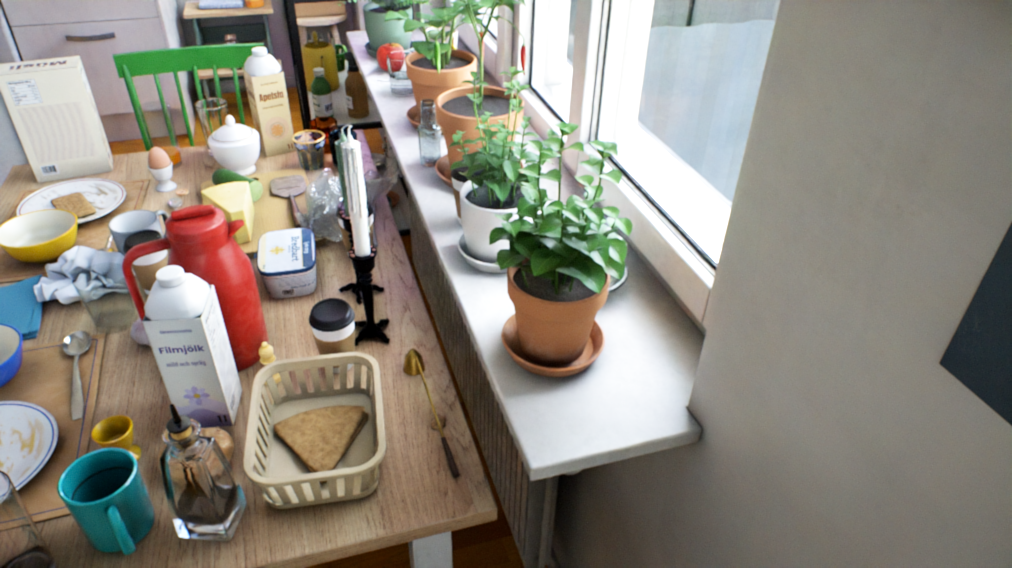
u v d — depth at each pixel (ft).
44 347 3.620
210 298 3.000
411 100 5.486
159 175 4.905
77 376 3.403
